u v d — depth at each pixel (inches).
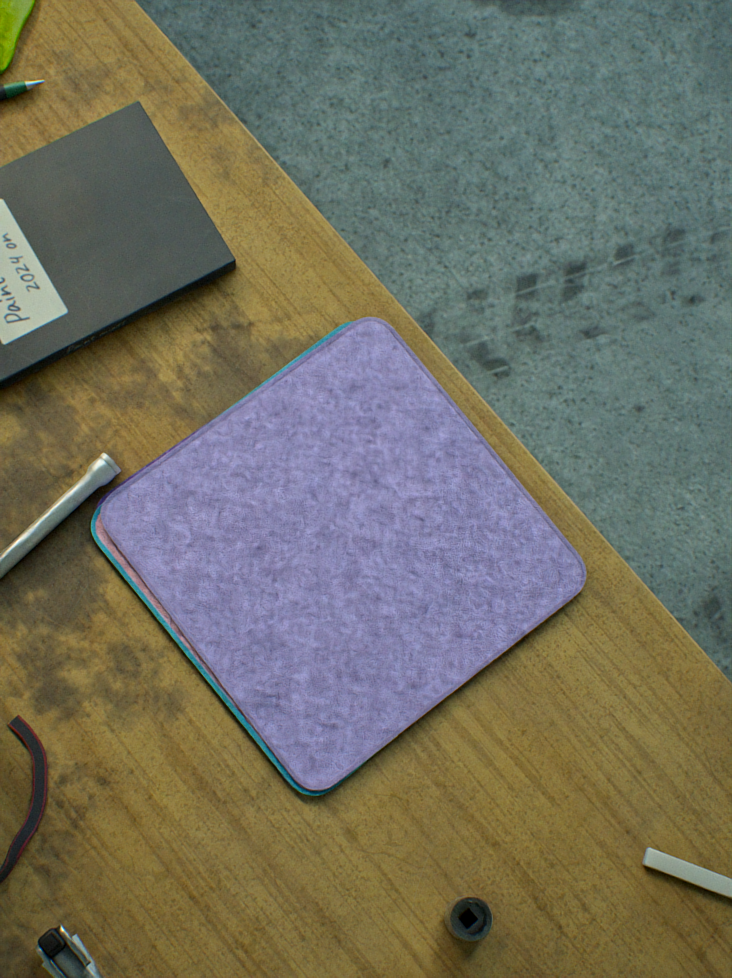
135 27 46.26
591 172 83.58
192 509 42.25
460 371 80.14
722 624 77.51
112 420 43.04
